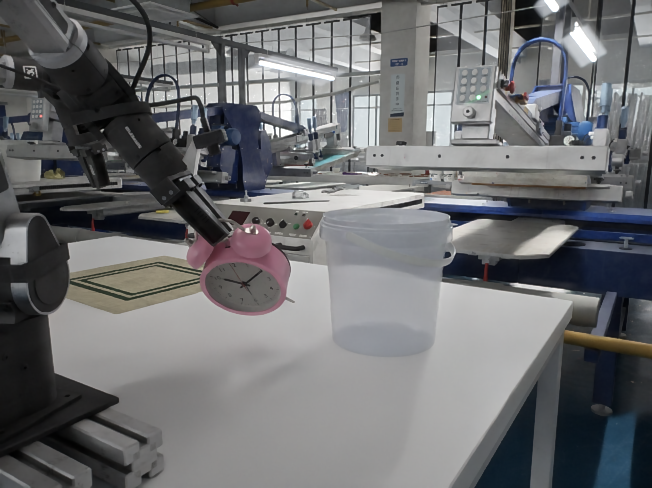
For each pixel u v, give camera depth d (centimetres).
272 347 77.5
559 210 286.1
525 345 78.9
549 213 287.0
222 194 405.8
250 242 66.4
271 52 443.8
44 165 516.3
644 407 254.2
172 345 78.2
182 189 61.9
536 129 222.4
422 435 54.0
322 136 514.9
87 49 55.8
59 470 41.4
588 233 279.1
